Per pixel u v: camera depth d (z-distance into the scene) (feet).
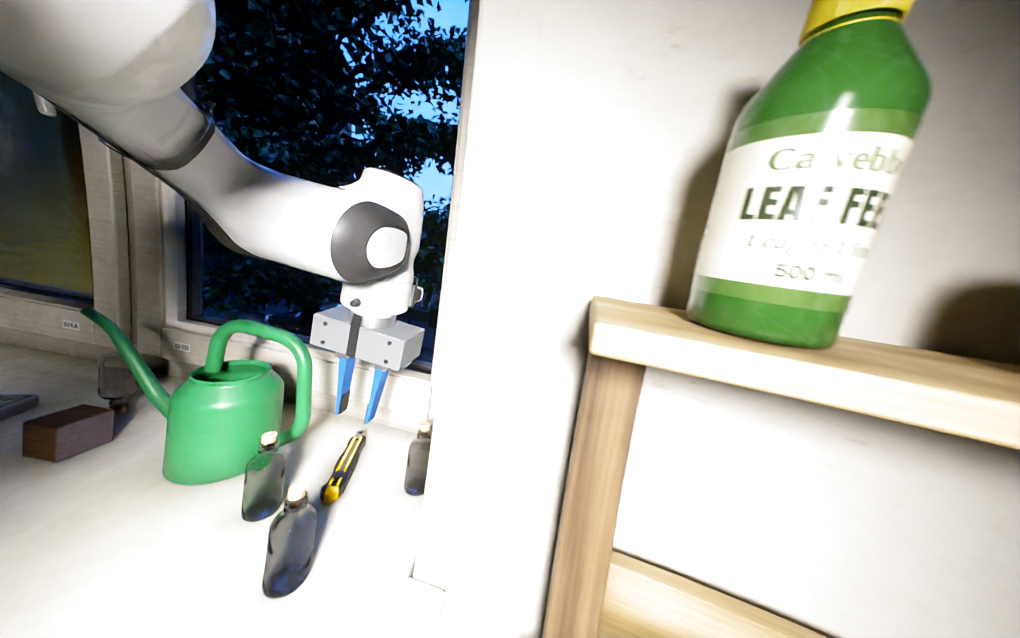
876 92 0.560
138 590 1.238
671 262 1.003
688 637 1.007
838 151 0.575
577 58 0.995
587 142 1.014
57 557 1.333
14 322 2.668
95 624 1.155
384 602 1.242
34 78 0.606
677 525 1.094
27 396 2.086
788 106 0.607
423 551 1.320
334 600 1.234
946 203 0.868
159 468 1.723
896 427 0.941
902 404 0.521
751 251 0.635
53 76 0.585
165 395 1.833
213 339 1.714
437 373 2.023
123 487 1.612
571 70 1.002
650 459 1.087
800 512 1.014
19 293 2.687
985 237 0.863
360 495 1.660
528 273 1.101
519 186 1.074
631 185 1.002
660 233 1.000
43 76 0.590
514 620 1.264
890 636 1.009
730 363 0.561
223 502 1.564
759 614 0.987
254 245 1.196
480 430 1.209
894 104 0.562
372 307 1.467
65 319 2.580
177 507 1.529
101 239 2.430
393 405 2.117
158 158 0.947
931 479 0.942
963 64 0.839
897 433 0.942
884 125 0.565
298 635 1.140
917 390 0.516
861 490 0.976
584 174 1.027
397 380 2.090
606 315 0.689
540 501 1.189
